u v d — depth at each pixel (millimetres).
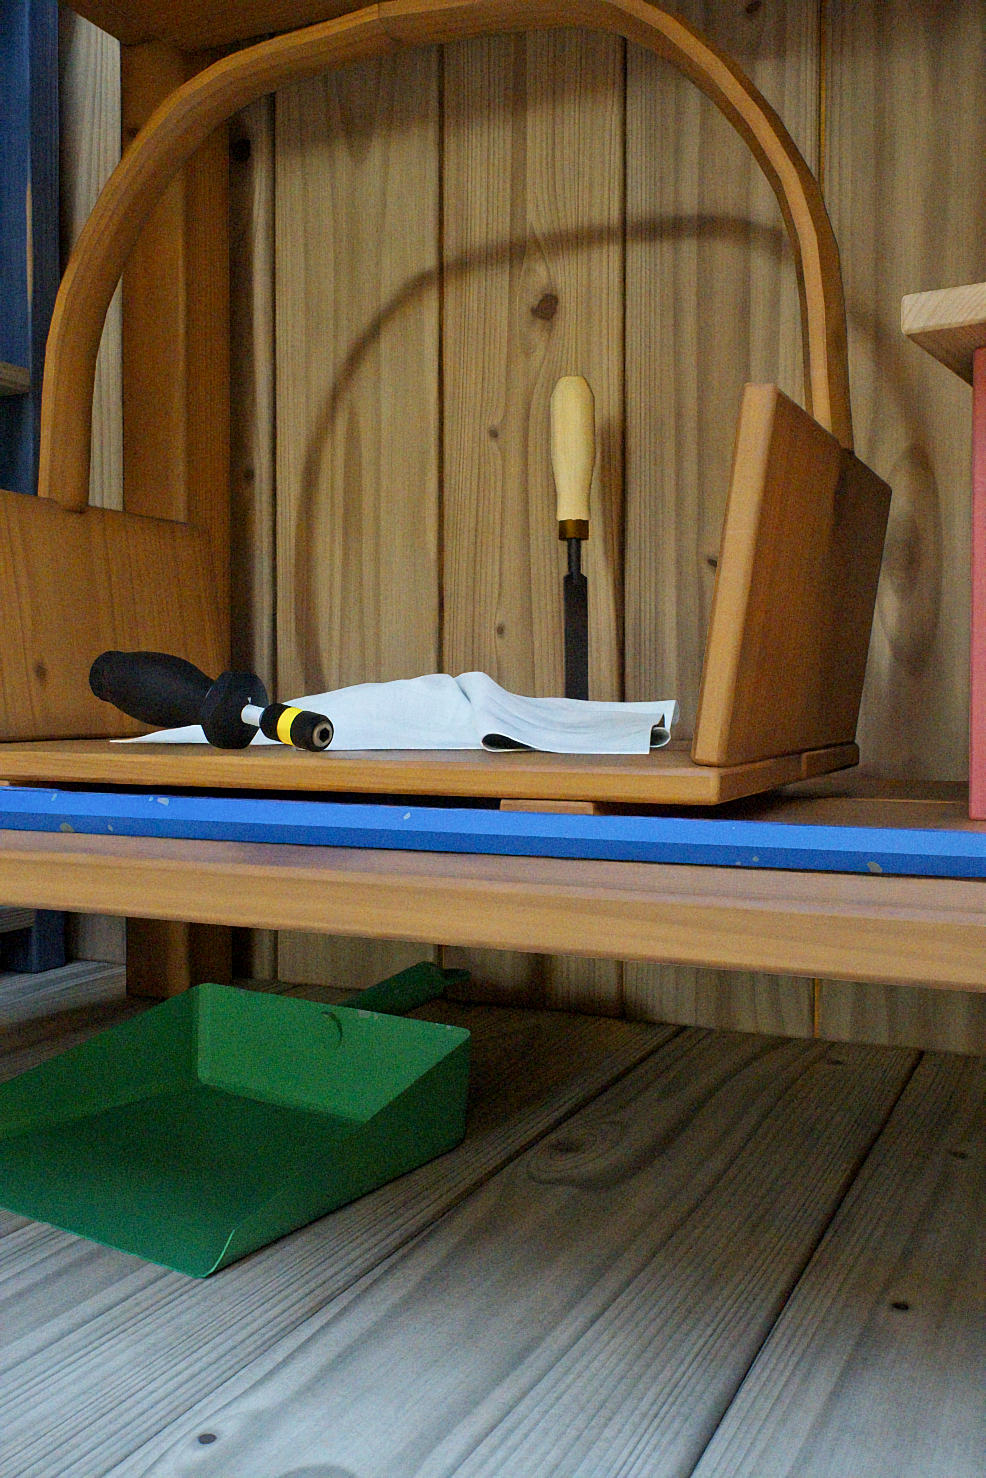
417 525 1028
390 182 1031
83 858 451
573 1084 808
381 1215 605
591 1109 760
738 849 412
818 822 565
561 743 662
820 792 736
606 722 717
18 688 763
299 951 1082
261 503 1088
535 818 442
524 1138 710
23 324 1112
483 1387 455
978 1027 866
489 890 387
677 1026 949
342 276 1051
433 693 741
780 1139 709
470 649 1013
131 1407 443
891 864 396
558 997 989
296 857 444
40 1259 558
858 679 743
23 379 1103
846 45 887
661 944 366
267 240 1080
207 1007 809
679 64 647
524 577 993
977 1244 574
